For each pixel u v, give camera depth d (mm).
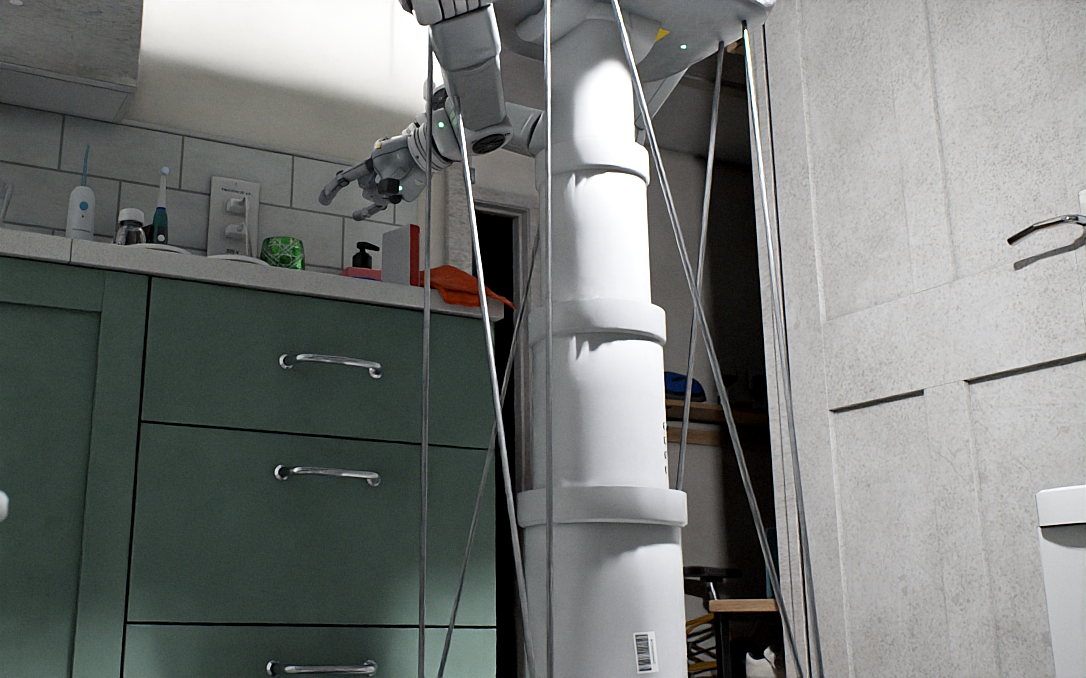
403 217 2192
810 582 1133
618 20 1232
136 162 1998
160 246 1519
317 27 2218
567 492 1165
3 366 1420
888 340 2262
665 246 5054
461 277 1702
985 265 2090
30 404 1423
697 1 1333
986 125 2122
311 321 1594
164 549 1442
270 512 1509
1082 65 1939
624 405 1194
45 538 1395
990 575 2009
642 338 1222
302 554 1514
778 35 2669
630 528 1152
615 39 1327
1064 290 1923
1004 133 2084
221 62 2117
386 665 1527
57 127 1954
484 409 1675
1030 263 1989
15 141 1919
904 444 2215
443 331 1676
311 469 1500
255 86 2134
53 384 1440
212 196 2032
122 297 1492
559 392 1215
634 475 1178
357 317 1624
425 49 2309
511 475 7270
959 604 2044
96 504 1421
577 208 1263
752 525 4907
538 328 1251
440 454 1629
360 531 1554
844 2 2501
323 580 1518
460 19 1162
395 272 1692
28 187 1911
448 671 1561
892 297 2283
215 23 2130
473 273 10091
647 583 1143
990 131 2113
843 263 2417
